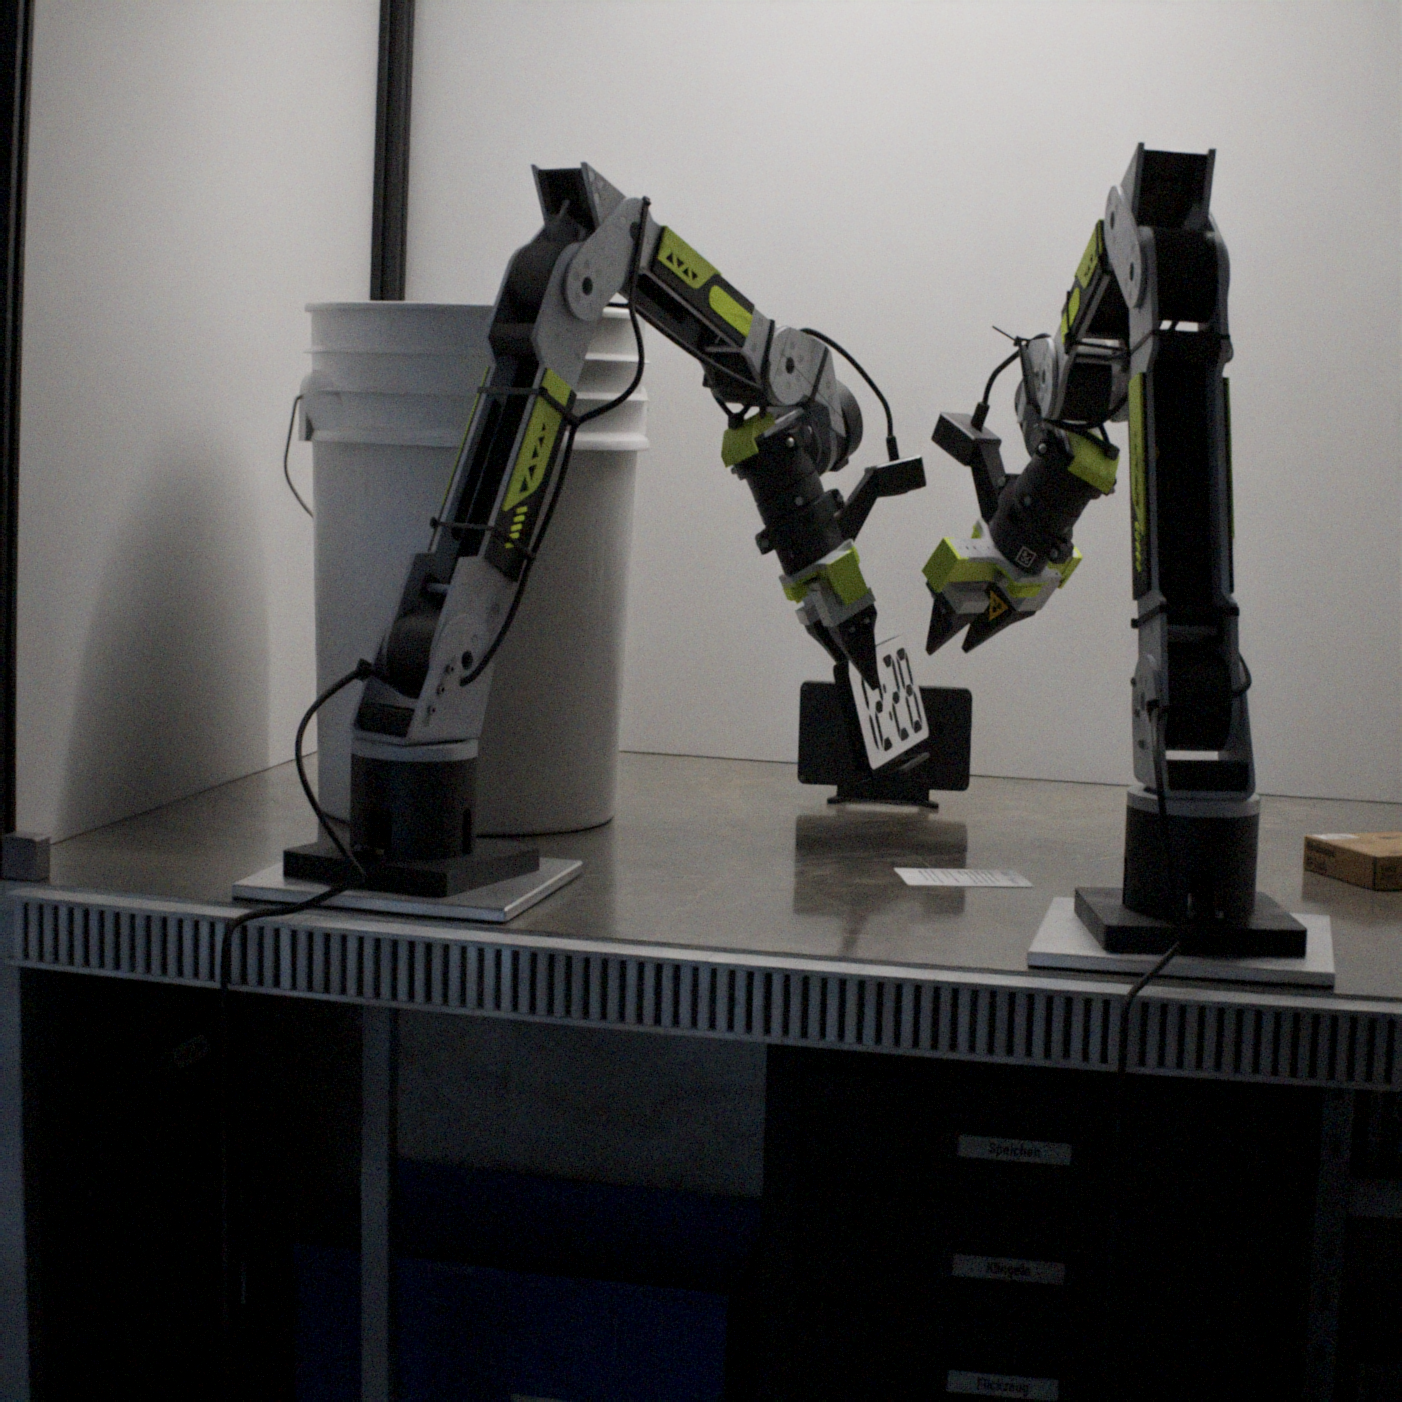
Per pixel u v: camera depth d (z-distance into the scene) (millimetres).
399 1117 3612
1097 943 1809
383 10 2721
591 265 2017
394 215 2735
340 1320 3162
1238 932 1785
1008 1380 2861
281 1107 3647
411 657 1948
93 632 2129
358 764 1935
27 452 1994
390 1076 2800
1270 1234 3402
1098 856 2228
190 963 1855
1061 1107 2859
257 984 1847
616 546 2256
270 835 2162
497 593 1976
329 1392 3172
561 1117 3563
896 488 2251
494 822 2202
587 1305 3097
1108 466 2152
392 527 2179
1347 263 2571
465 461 2013
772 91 2675
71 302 2054
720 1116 3519
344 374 2195
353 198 2682
